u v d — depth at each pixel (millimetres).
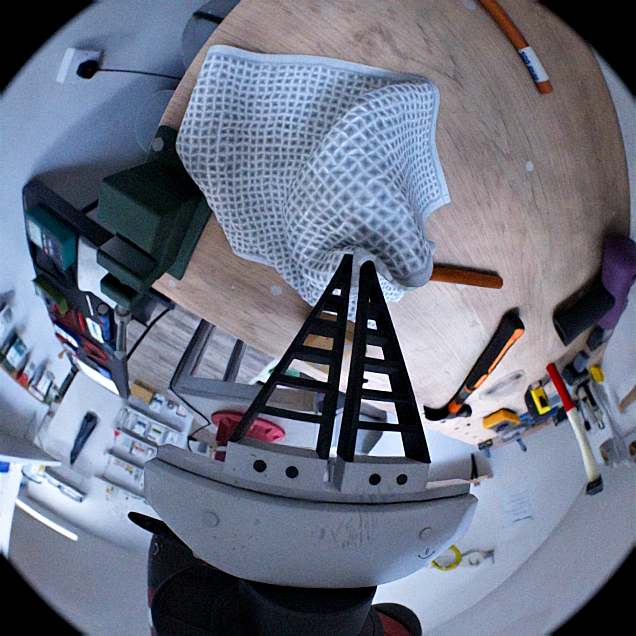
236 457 64
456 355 316
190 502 52
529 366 337
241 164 139
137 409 2492
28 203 192
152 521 61
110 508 1424
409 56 80
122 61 168
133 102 341
